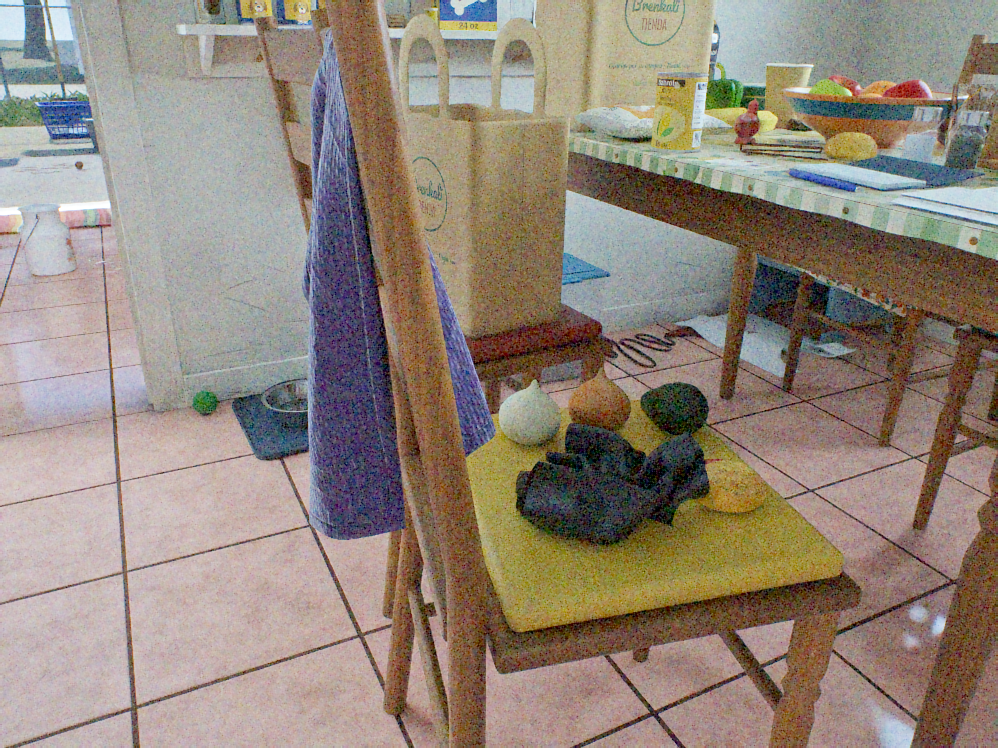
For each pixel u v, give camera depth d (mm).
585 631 662
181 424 1916
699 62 1463
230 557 1435
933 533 1541
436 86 2003
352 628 1269
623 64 1382
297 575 1390
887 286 888
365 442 605
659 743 1071
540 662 649
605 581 677
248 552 1449
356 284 559
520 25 1221
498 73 1299
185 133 1779
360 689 1151
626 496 705
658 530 749
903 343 1763
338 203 548
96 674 1169
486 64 2024
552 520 704
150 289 1855
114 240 3580
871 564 1447
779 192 931
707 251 2642
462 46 1978
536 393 886
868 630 1284
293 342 2087
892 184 894
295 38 1048
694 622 679
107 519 1540
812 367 2318
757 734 1088
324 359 587
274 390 1969
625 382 2194
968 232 731
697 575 688
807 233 979
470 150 1095
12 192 4585
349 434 603
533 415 871
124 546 1462
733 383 2080
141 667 1183
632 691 1156
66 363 2254
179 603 1317
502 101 2101
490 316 1210
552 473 696
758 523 762
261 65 1782
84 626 1263
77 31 1651
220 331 1986
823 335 2463
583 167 1420
